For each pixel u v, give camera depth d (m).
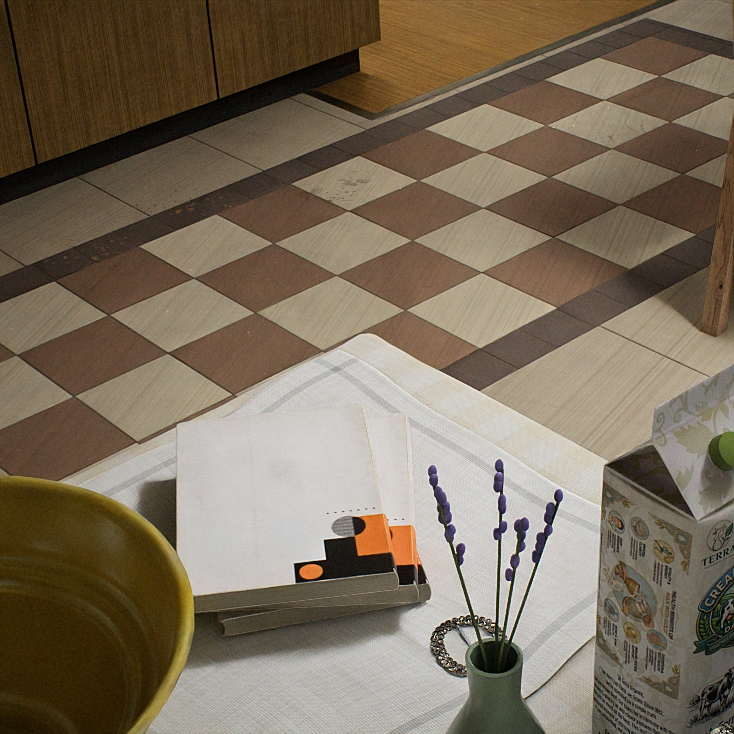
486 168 3.441
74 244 3.249
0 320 2.989
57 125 3.375
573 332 2.815
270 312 2.949
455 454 1.210
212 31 3.555
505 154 3.498
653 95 3.736
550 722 0.962
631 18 4.200
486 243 3.134
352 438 1.155
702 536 0.791
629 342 2.773
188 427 1.182
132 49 3.430
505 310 2.899
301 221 3.275
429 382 1.304
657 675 0.853
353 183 3.418
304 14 3.714
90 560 0.977
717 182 3.306
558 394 2.644
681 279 2.957
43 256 3.211
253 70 3.675
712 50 3.963
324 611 1.047
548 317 2.867
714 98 3.696
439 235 3.178
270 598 1.018
